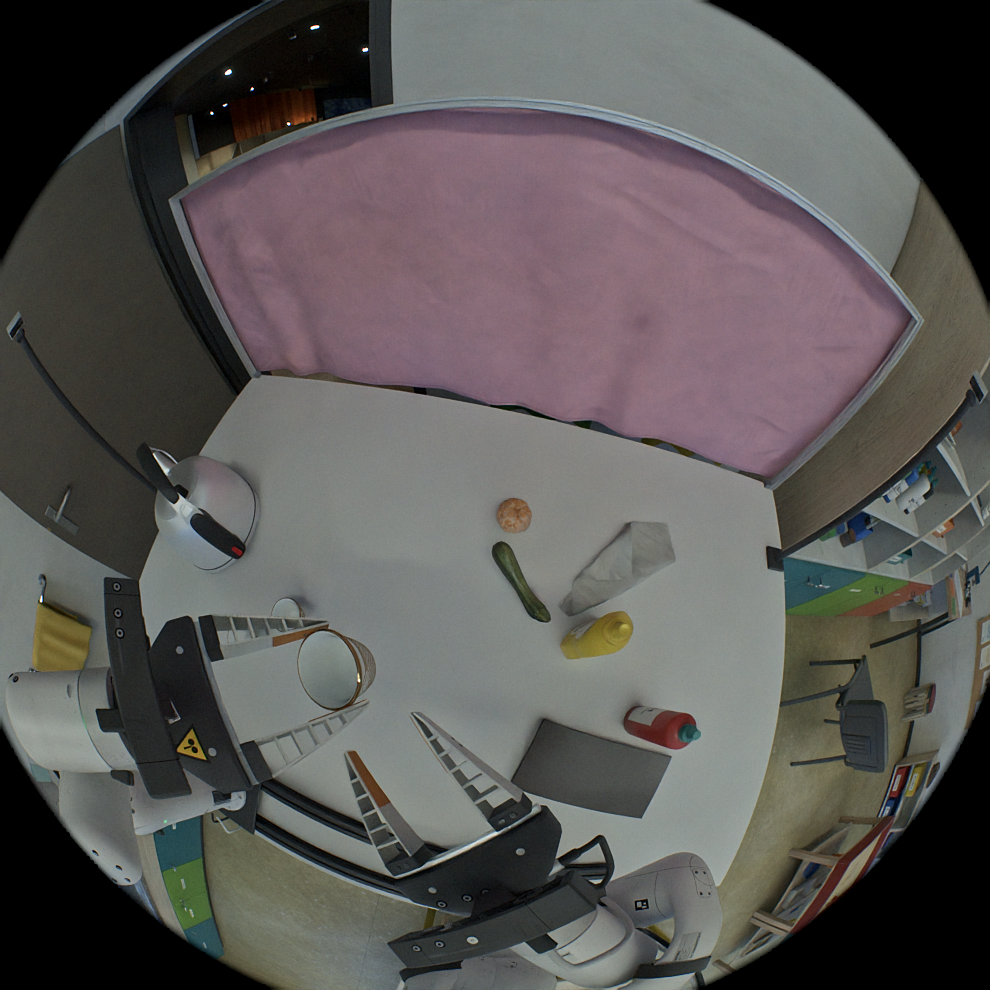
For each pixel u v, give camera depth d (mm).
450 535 659
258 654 520
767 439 638
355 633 559
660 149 248
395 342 730
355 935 448
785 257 292
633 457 760
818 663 1102
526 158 327
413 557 635
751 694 482
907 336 193
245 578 593
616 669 535
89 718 54
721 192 262
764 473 741
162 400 882
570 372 673
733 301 418
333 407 819
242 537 601
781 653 517
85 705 57
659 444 1108
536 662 545
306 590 592
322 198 413
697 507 699
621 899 107
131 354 657
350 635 557
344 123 254
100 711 53
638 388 654
